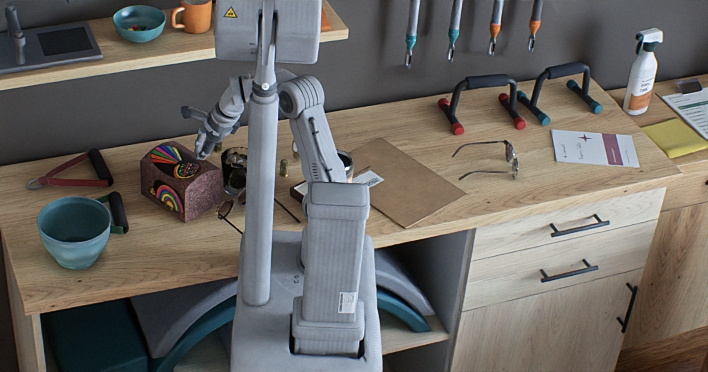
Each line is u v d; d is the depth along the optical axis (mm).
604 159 3231
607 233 3269
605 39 3571
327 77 3269
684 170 3401
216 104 2749
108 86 3027
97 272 2732
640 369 3861
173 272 2754
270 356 2429
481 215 3008
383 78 3342
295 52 2221
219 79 3142
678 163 3390
